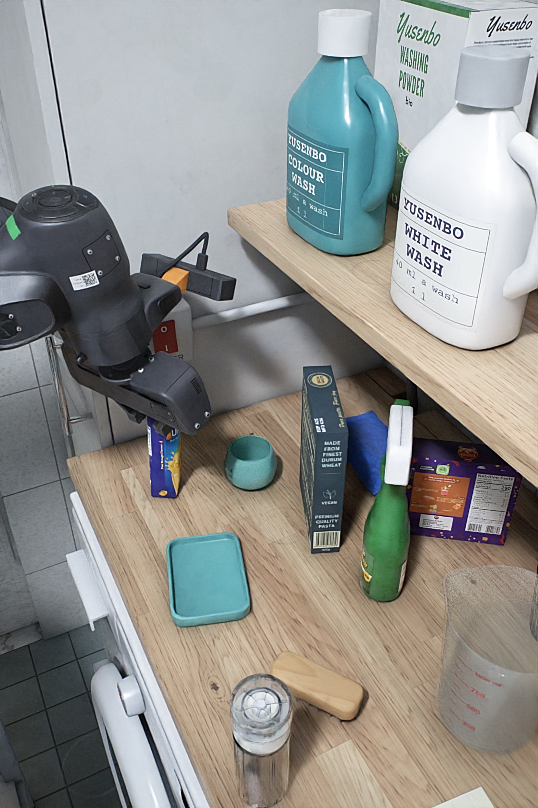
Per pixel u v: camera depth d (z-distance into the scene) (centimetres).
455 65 73.7
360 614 82.6
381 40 86.1
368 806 65.5
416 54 79.7
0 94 108.8
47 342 97.0
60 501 163.5
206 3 80.8
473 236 58.0
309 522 90.2
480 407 57.4
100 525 93.8
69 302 69.7
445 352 64.0
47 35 75.9
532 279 57.3
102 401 103.0
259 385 114.6
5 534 169.6
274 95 90.1
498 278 59.4
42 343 140.8
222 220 96.1
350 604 83.7
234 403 114.3
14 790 140.2
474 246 58.3
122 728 95.1
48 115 79.7
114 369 81.2
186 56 82.8
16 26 83.6
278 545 91.1
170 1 79.0
